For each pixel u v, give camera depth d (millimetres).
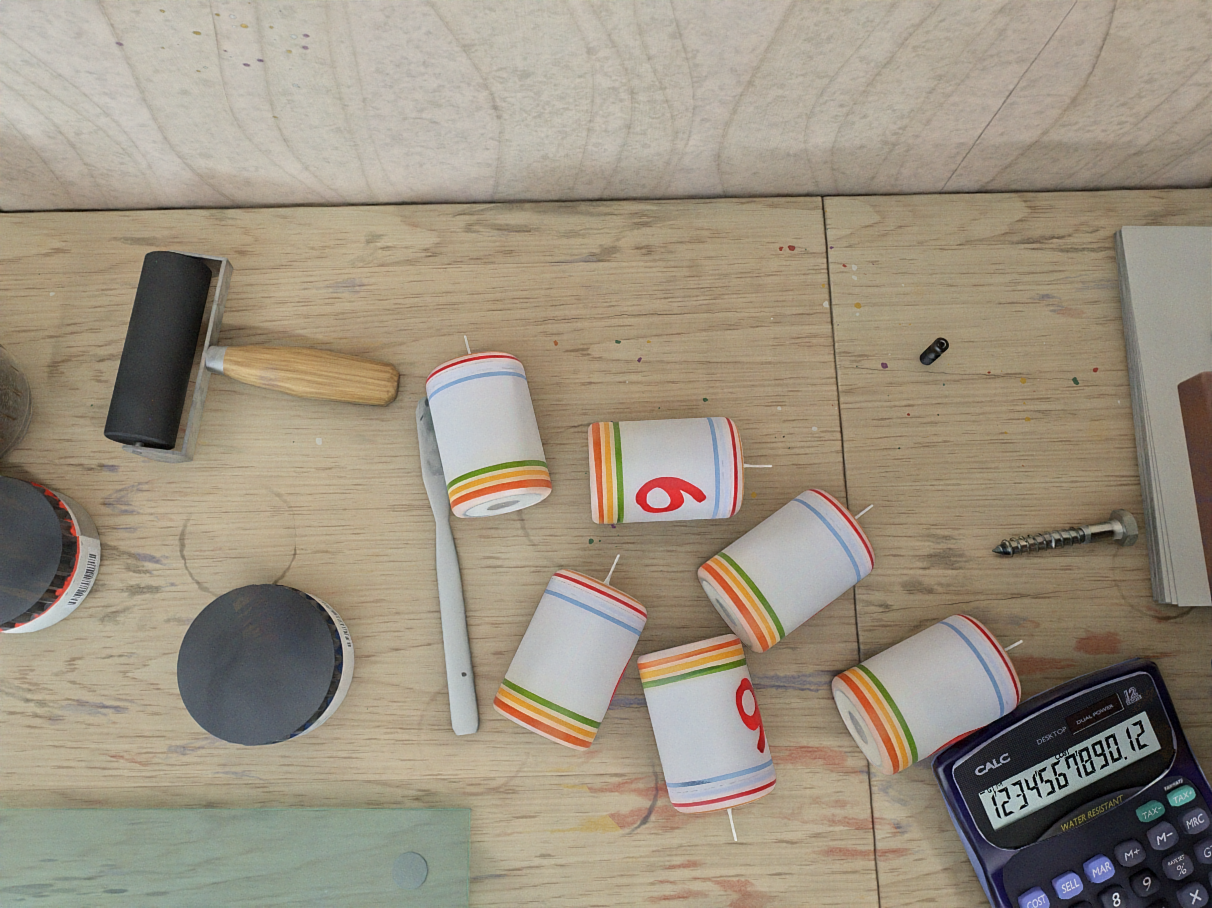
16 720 490
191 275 506
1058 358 535
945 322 540
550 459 521
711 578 464
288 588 472
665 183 546
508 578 507
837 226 552
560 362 533
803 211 553
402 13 400
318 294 541
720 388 530
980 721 452
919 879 477
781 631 463
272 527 512
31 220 549
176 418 499
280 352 507
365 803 483
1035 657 500
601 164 524
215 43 416
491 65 436
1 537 470
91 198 546
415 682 496
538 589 506
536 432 489
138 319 495
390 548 510
